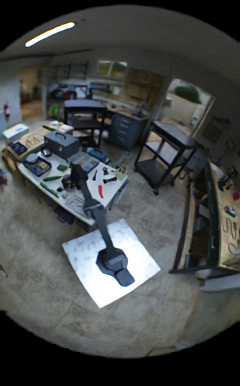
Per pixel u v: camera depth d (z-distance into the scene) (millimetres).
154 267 661
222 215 968
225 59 553
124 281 525
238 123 1651
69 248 623
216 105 1704
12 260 773
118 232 789
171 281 1127
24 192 1434
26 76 3456
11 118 2255
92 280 524
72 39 996
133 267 639
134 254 704
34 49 986
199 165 2772
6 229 982
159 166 2393
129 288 533
